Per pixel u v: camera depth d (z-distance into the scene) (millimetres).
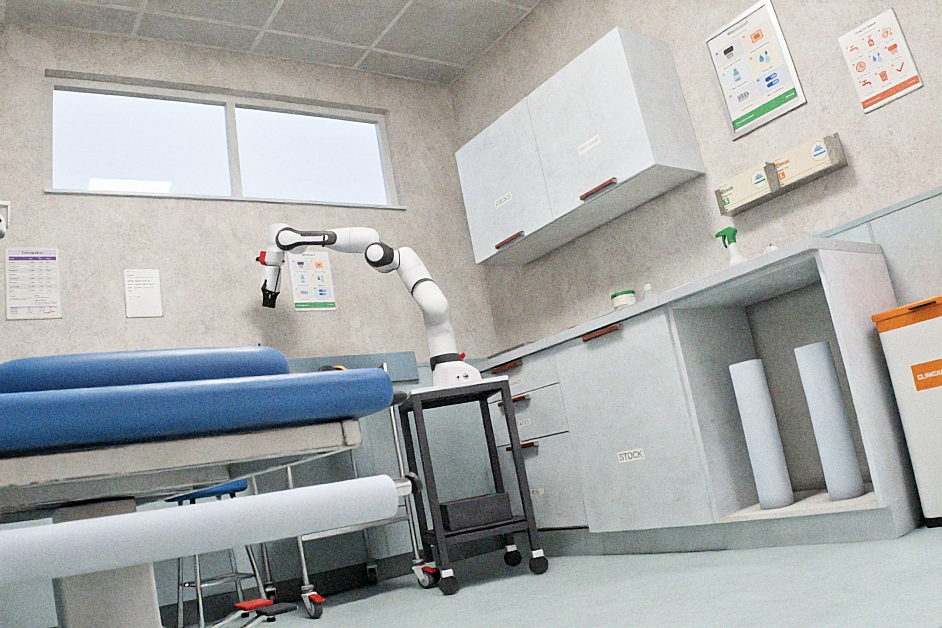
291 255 3456
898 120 2271
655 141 2763
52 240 2823
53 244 2822
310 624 2415
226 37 3437
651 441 2572
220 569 2879
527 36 3767
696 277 2974
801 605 1502
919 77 2197
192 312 3106
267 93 3620
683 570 2197
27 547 641
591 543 2908
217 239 3261
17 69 2891
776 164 2574
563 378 2931
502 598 2327
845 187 2439
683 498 2462
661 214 3109
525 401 3124
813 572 1776
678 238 3041
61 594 1365
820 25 2471
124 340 2902
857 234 2412
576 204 3068
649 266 3173
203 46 3456
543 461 3042
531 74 3753
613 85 2872
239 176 3473
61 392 770
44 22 2980
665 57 2987
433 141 4174
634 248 3239
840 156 2404
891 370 2028
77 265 2861
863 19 2339
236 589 2785
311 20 3457
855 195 2411
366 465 3396
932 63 2164
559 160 3141
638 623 1666
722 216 2860
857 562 1764
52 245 2819
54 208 2858
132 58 3227
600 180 2952
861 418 1968
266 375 1006
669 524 2512
